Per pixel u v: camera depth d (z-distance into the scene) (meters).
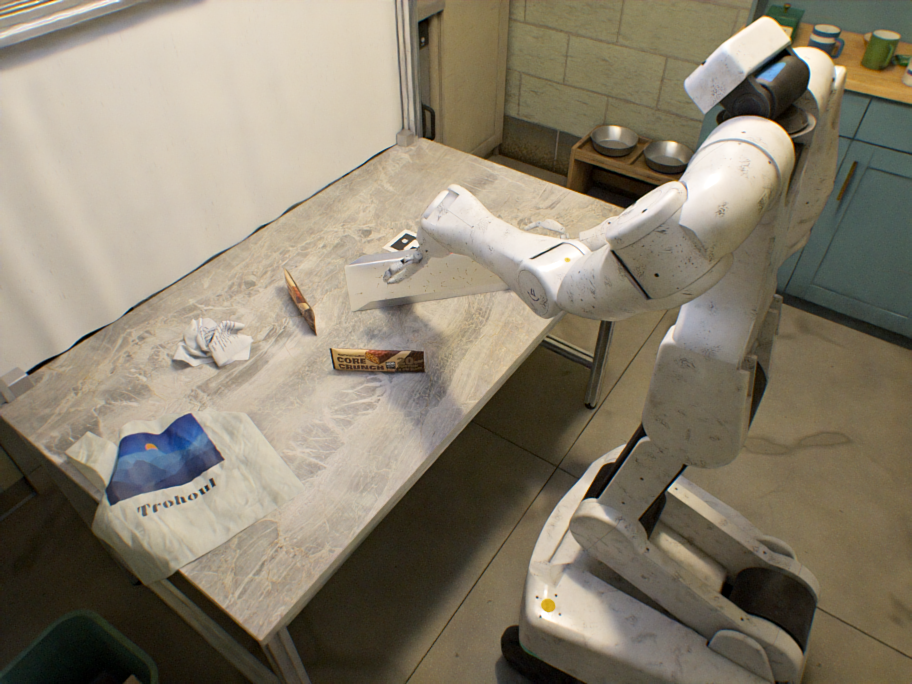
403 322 1.459
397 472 1.180
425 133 2.833
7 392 1.284
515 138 3.375
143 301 1.979
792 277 2.515
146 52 1.283
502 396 2.306
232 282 1.559
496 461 2.113
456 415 1.272
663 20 2.630
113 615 1.767
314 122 1.723
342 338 1.424
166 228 1.482
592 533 1.368
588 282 0.803
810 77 0.826
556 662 1.429
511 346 1.404
